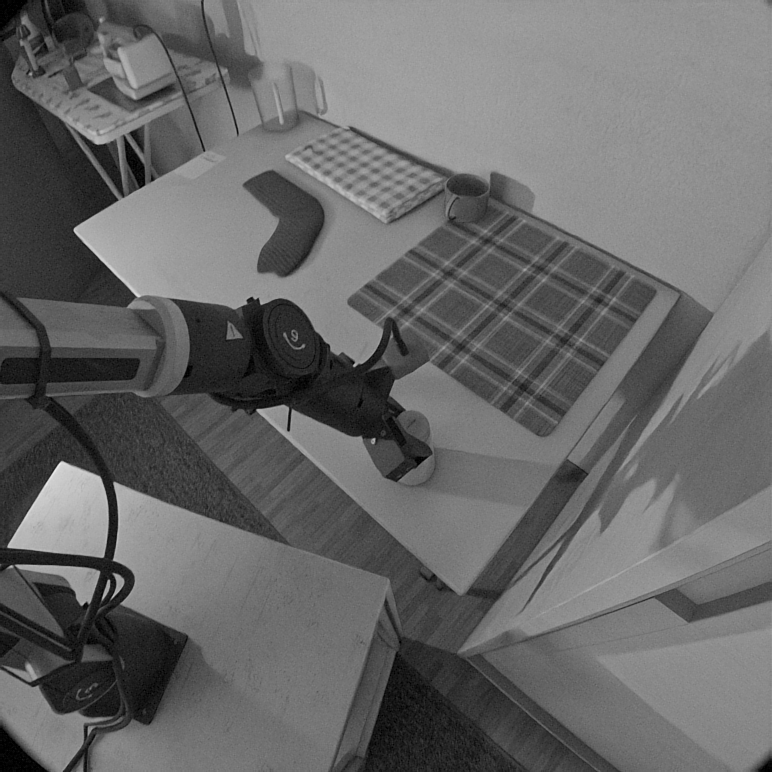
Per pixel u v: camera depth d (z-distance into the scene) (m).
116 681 0.327
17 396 0.186
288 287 0.755
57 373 0.195
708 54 0.495
